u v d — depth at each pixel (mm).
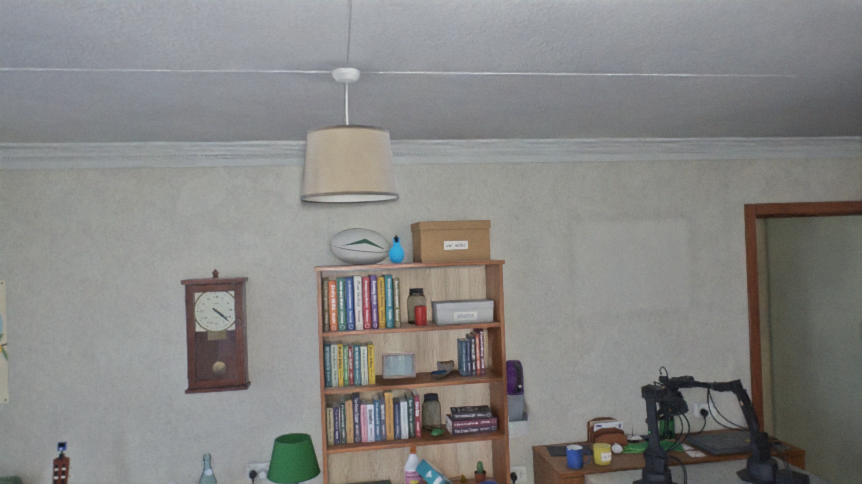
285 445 2916
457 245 3069
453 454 3311
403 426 3070
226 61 1791
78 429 3053
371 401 3114
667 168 3552
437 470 3124
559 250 3446
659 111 2688
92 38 1569
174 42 1619
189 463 3130
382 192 1827
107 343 3079
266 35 1592
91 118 2439
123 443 3083
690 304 3562
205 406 3146
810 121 3047
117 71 1849
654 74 2091
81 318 3062
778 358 4898
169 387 3120
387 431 3054
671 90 2323
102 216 3084
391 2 1410
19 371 3016
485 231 3100
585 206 3473
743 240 3619
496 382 3195
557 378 3433
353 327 2996
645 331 3517
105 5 1370
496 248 3391
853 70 2133
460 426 3102
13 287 3017
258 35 1590
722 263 3596
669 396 2839
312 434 3225
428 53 1784
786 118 2949
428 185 3338
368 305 3011
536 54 1829
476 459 3330
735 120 2953
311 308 3234
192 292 3026
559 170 3452
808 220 4539
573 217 3461
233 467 3162
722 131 3240
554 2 1444
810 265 4534
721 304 3591
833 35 1753
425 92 2223
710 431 3535
